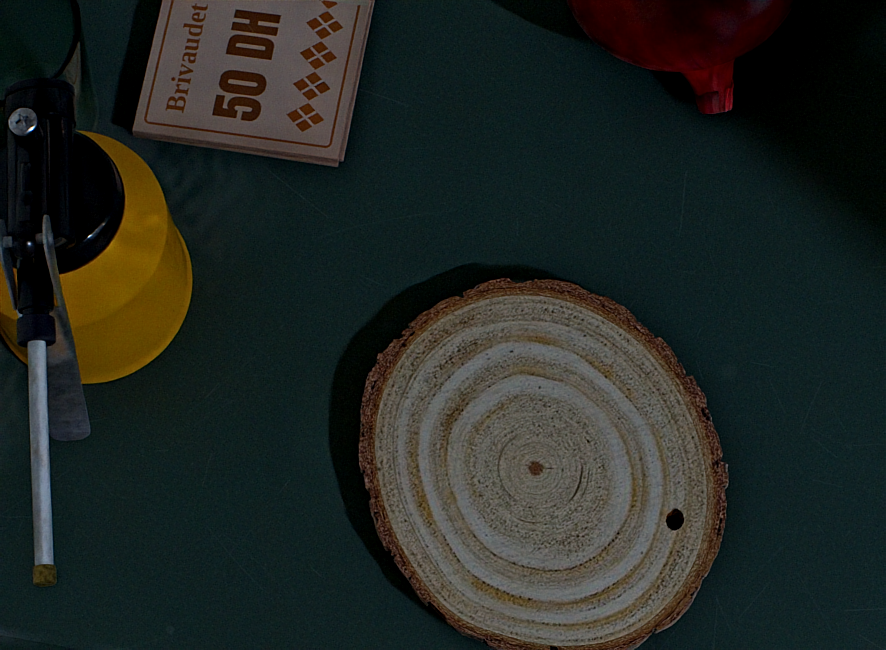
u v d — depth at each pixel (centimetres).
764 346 83.4
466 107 84.3
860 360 83.5
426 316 82.1
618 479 81.5
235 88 83.2
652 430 81.8
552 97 84.5
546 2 85.0
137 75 84.0
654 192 84.1
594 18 80.0
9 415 81.9
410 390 81.7
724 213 84.1
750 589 82.1
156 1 84.4
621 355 82.2
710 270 83.7
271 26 83.6
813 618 82.0
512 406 81.7
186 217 83.2
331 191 83.6
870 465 82.9
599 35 80.6
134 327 78.7
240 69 83.3
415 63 84.4
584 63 84.7
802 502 82.6
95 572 81.2
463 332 82.0
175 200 83.3
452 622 80.5
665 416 81.9
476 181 83.8
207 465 81.9
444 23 84.7
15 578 81.0
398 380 81.7
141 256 76.2
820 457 82.9
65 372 74.0
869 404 83.2
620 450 81.6
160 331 81.1
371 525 81.8
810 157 84.5
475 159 84.0
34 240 68.8
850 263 84.0
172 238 78.2
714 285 83.6
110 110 83.7
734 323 83.5
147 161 83.5
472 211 83.7
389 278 83.2
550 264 83.5
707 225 84.0
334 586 81.5
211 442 82.0
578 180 84.0
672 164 84.3
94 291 75.8
